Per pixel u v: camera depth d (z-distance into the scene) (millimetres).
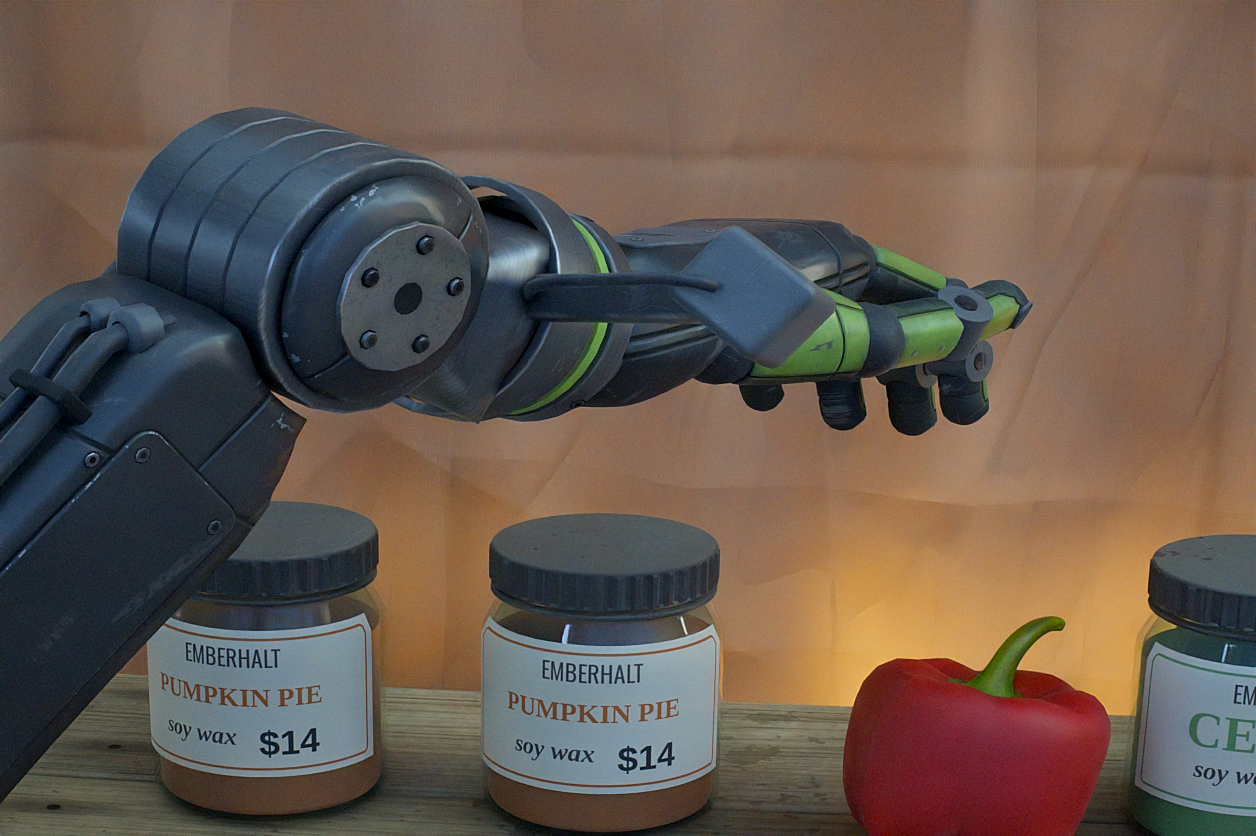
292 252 525
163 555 532
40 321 536
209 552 542
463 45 978
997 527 1009
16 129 1005
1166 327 987
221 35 986
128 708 914
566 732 787
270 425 541
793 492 1024
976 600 1015
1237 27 947
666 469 1010
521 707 793
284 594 788
